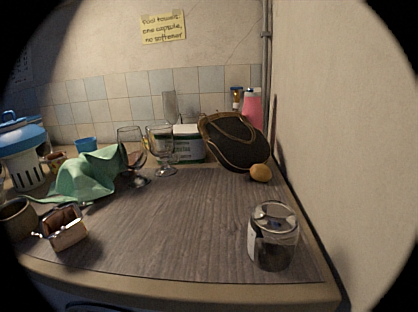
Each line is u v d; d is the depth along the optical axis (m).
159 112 0.794
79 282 0.241
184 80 0.736
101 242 0.312
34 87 0.784
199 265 0.269
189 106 0.775
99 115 0.818
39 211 0.390
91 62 0.738
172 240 0.316
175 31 0.673
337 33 0.245
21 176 0.458
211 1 0.627
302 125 0.407
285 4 0.463
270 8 0.621
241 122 0.578
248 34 0.663
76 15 0.662
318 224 0.329
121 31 0.685
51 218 0.302
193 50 0.699
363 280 0.194
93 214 0.384
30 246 0.291
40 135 0.469
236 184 0.475
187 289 0.237
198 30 0.670
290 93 0.481
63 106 0.813
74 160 0.427
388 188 0.169
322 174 0.318
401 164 0.153
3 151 0.384
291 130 0.482
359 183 0.218
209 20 0.653
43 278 0.248
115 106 0.797
